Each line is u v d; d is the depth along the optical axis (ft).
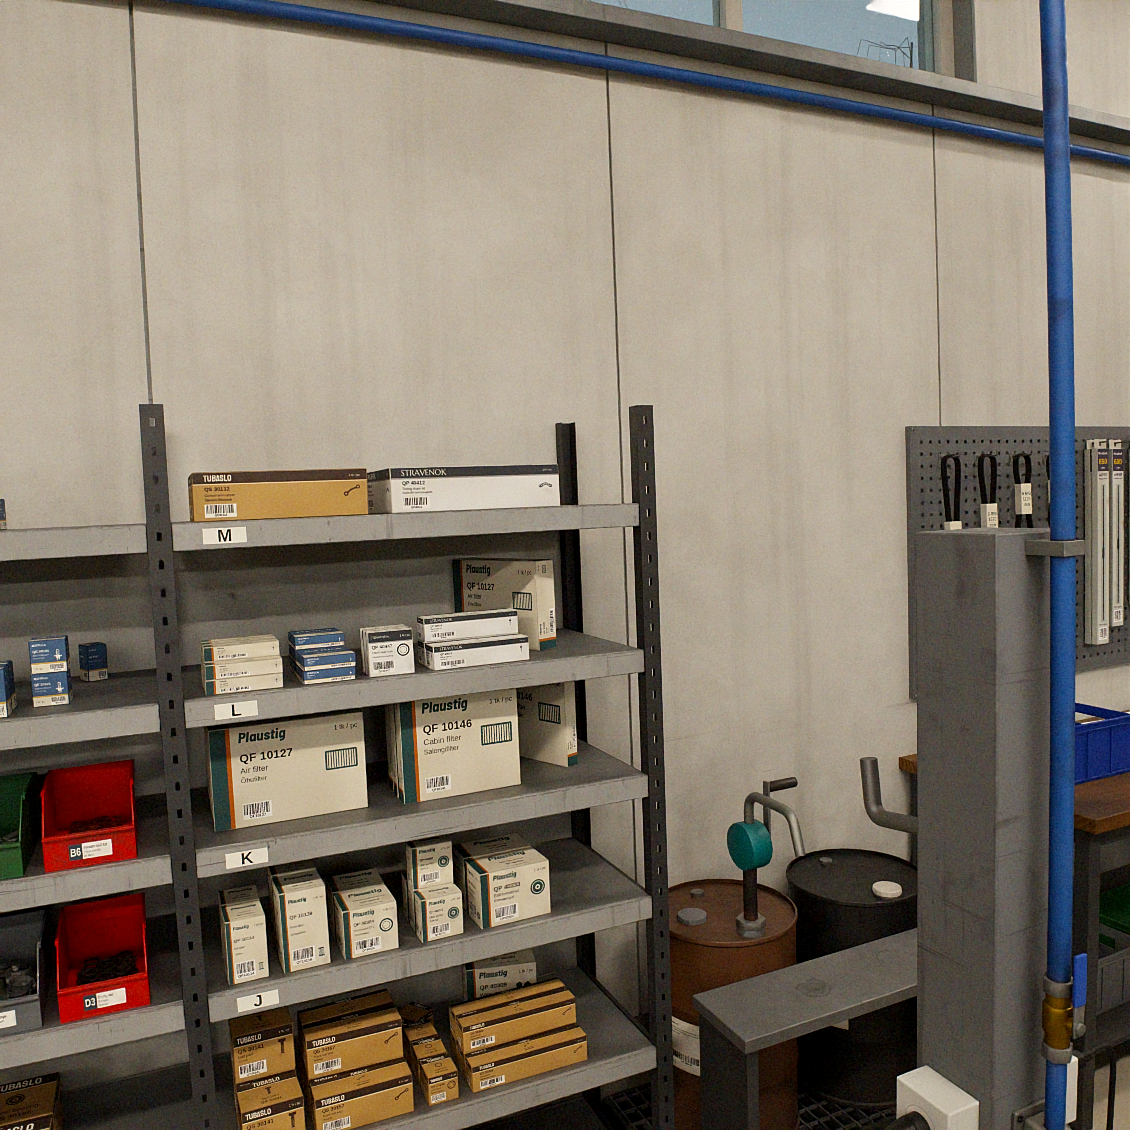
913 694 9.553
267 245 6.854
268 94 6.801
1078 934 7.811
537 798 6.366
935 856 3.586
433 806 6.192
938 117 9.242
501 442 7.673
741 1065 6.341
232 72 6.692
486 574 7.120
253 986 5.675
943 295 9.562
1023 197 9.980
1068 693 3.205
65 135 6.274
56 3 6.204
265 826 5.907
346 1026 6.299
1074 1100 3.661
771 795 8.956
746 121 8.495
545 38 7.662
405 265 7.281
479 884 6.330
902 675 9.565
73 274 6.341
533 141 7.663
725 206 8.443
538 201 7.706
